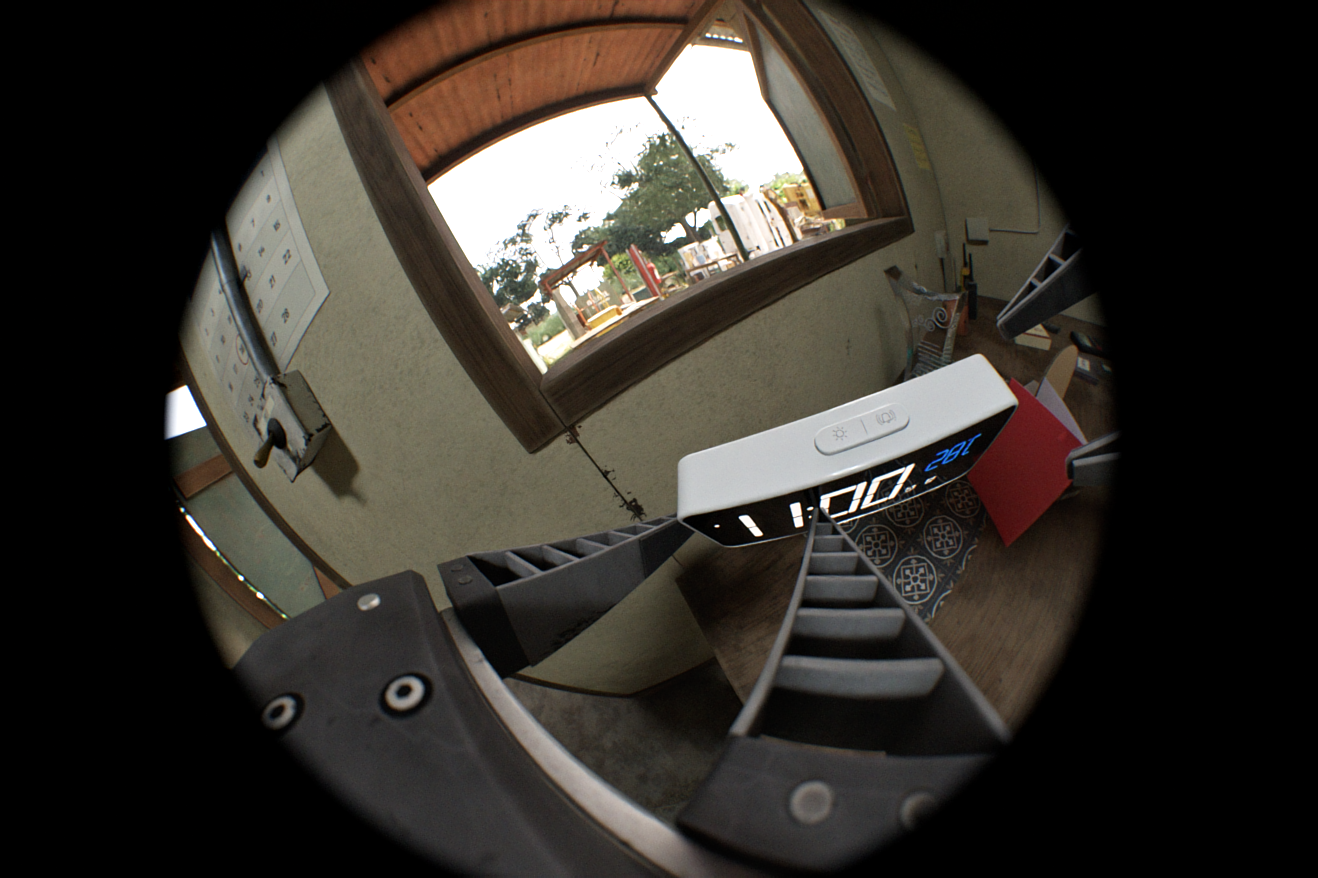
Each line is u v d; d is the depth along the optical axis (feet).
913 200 0.814
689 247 26.191
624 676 1.836
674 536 0.378
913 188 0.765
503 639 0.166
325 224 0.228
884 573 0.652
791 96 0.935
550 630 0.204
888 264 0.958
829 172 1.529
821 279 0.863
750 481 0.317
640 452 0.914
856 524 0.882
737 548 1.151
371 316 0.452
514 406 0.712
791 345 0.941
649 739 1.774
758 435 0.343
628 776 1.361
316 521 0.534
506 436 0.749
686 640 1.759
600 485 0.916
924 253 1.055
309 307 0.313
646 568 0.321
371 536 0.675
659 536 0.349
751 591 0.948
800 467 0.284
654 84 2.322
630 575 0.302
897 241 0.915
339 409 0.491
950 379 0.181
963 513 0.528
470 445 0.719
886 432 0.224
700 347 0.831
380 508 0.661
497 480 0.790
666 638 1.621
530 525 0.893
